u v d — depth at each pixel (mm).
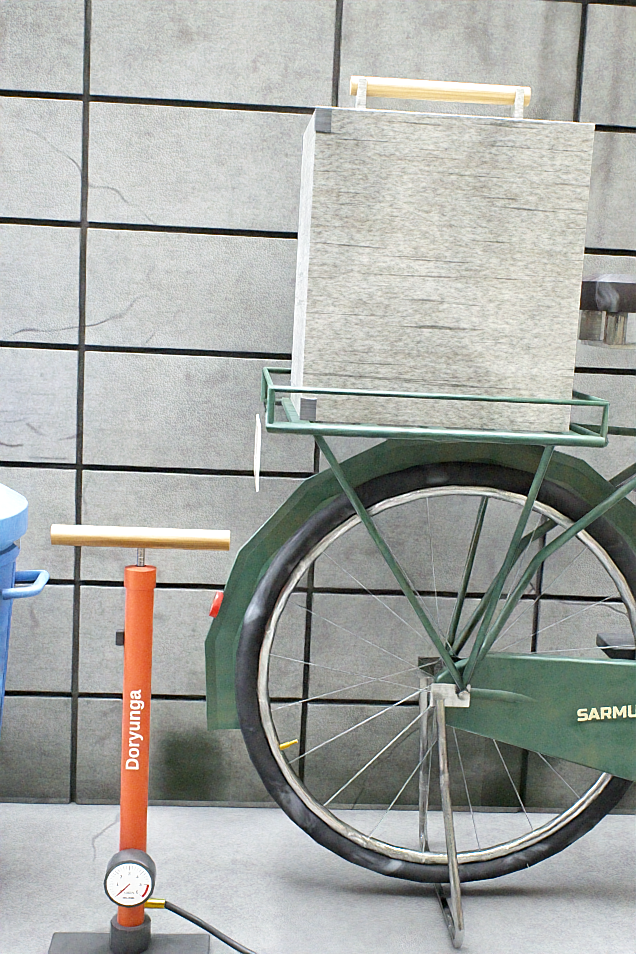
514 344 1601
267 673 1802
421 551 2101
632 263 2045
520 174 1567
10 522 1681
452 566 2109
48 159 1959
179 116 1961
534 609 2143
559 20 1975
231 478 2060
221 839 2029
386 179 1557
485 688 1767
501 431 1592
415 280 1580
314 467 2078
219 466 2056
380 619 2116
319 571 2095
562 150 1565
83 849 1969
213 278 2006
